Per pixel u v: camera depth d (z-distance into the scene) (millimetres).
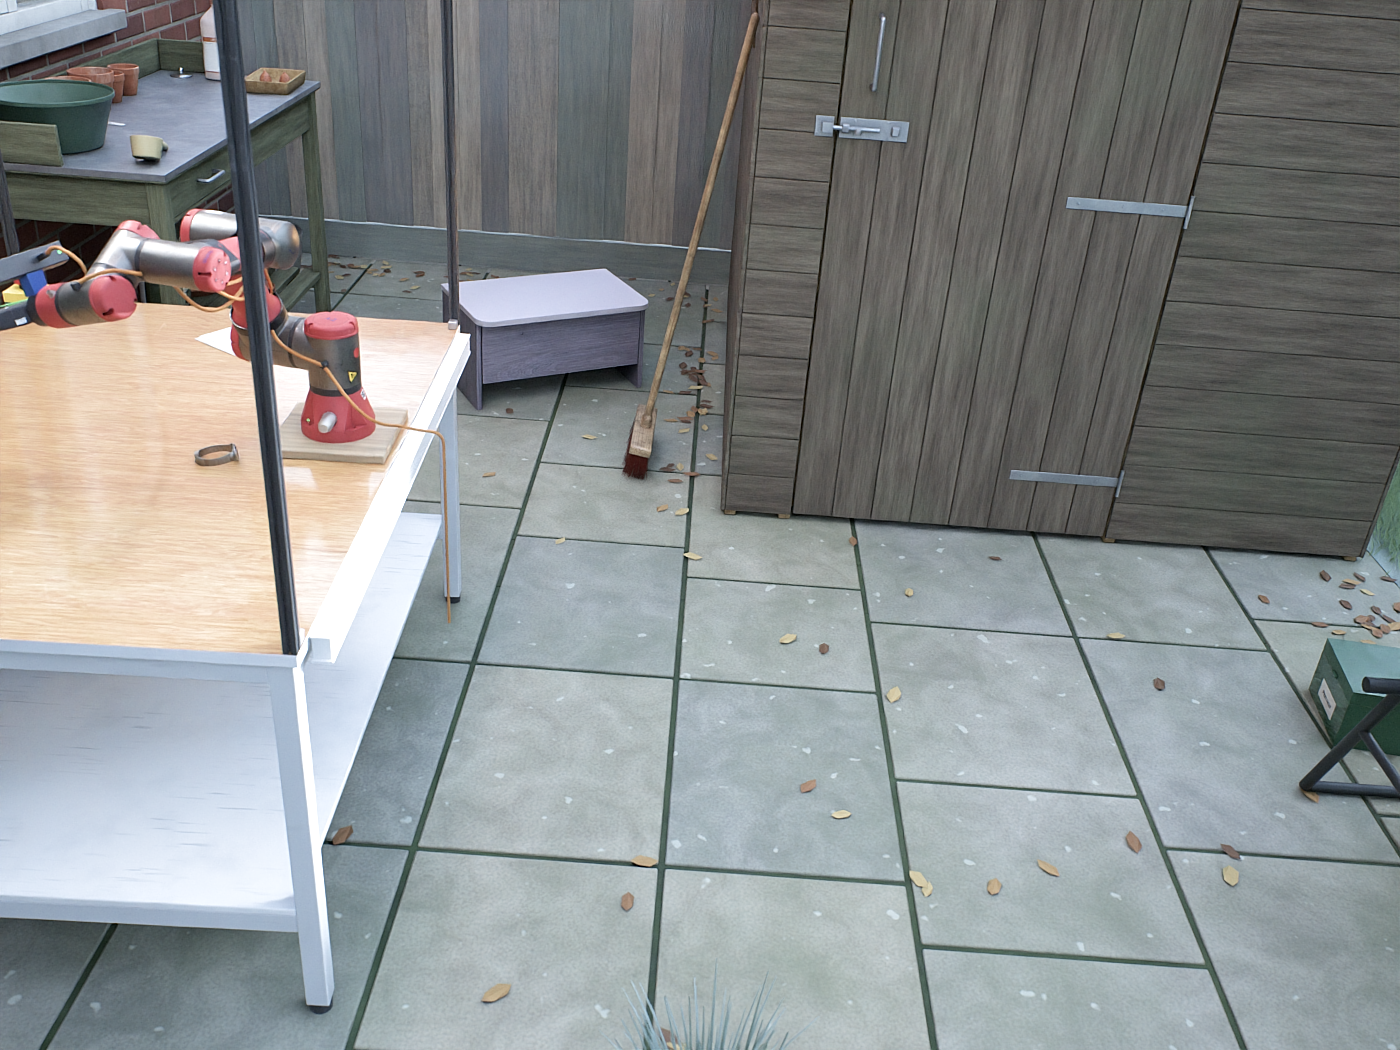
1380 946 2334
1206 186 3130
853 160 3125
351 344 2178
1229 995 2208
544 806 2508
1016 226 3191
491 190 5255
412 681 2833
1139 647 3162
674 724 2773
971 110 3059
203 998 2056
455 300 2774
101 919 1945
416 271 5294
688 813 2519
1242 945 2312
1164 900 2399
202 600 1796
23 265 1804
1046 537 3635
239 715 2331
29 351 2523
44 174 3184
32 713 2296
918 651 3079
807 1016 2108
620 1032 2055
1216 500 3542
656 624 3102
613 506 3618
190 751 2235
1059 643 3154
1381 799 2707
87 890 1940
